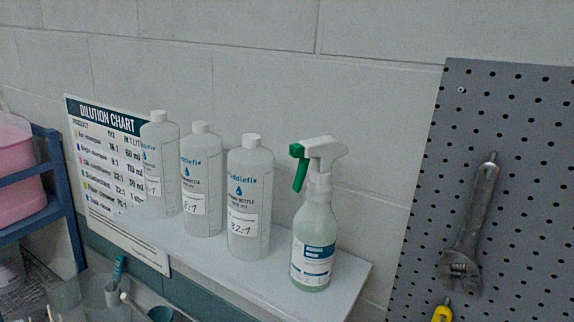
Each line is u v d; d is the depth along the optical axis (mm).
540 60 426
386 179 586
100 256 1327
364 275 618
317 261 551
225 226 751
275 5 610
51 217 1282
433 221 537
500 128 451
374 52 537
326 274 568
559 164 427
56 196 1385
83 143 1151
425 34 490
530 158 442
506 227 481
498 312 521
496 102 445
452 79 466
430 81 503
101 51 952
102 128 1054
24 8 1130
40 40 1131
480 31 452
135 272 1227
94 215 1265
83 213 1334
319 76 601
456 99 470
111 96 989
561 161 425
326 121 619
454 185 504
